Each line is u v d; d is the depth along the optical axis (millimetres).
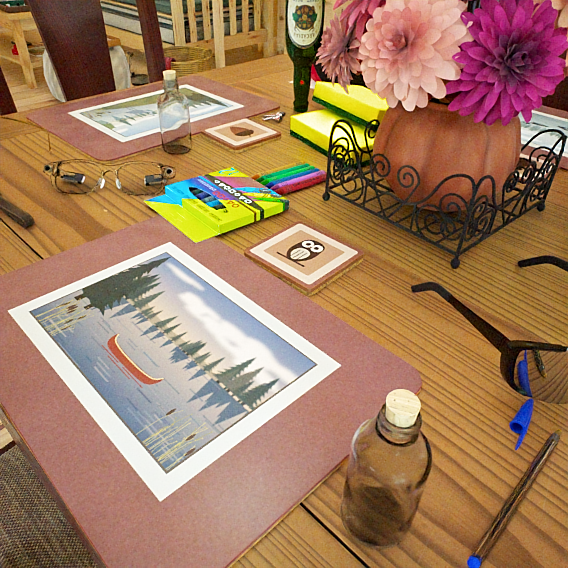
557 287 466
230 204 542
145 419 331
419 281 467
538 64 374
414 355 392
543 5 375
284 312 419
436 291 415
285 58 1085
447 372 378
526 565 270
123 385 353
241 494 292
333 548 274
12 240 502
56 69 1066
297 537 278
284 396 349
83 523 276
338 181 626
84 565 539
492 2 377
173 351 380
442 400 357
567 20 387
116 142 690
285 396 349
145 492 291
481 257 502
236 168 648
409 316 428
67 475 298
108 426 326
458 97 409
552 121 803
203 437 321
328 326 407
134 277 451
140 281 447
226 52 4134
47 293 430
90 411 335
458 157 473
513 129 484
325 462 310
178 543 269
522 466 317
